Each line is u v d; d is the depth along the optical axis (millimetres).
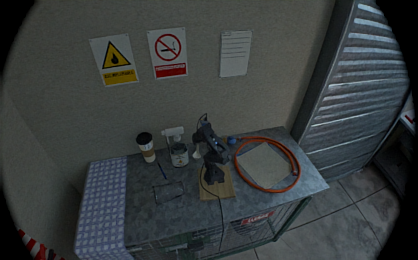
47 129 822
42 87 694
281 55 888
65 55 648
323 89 970
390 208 1652
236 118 1091
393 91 1256
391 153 1989
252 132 1190
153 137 1027
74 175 1063
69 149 932
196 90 901
